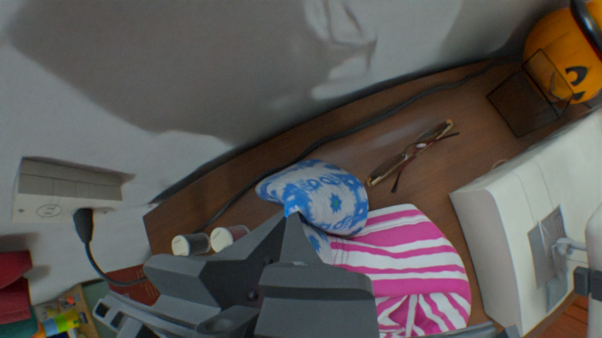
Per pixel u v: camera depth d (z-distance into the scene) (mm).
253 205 230
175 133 167
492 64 201
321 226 148
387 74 226
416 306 173
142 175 196
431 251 183
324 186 148
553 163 119
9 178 52
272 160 232
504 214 125
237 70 136
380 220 207
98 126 100
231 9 85
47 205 83
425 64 225
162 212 247
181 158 213
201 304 56
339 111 227
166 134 161
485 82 206
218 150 241
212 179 240
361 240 206
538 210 120
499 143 200
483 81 207
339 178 171
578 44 83
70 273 344
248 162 235
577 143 114
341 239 186
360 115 223
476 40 186
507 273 130
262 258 86
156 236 246
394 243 199
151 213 250
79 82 62
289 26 115
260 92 176
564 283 108
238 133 227
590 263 51
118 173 164
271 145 233
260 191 175
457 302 165
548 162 121
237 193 229
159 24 69
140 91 102
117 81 83
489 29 163
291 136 231
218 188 238
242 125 215
